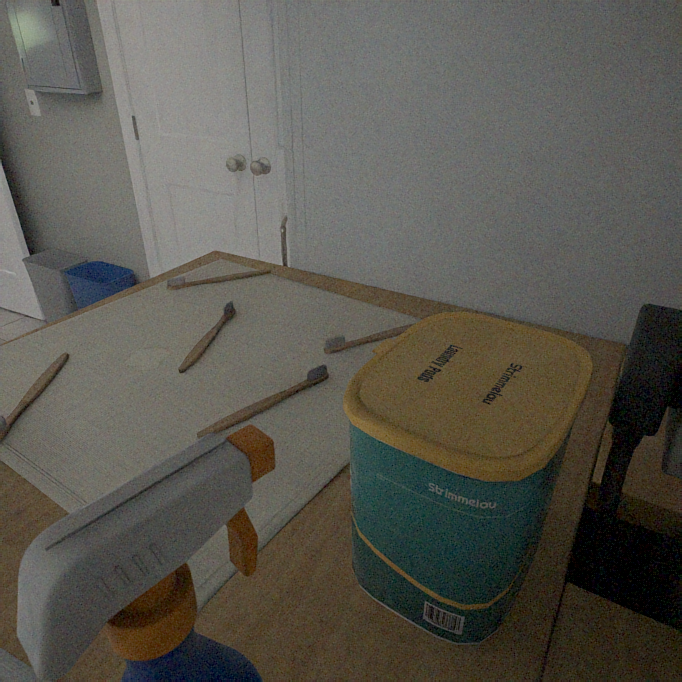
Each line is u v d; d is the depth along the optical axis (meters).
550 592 0.404
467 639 0.364
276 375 0.657
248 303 0.832
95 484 0.500
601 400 0.613
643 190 0.641
